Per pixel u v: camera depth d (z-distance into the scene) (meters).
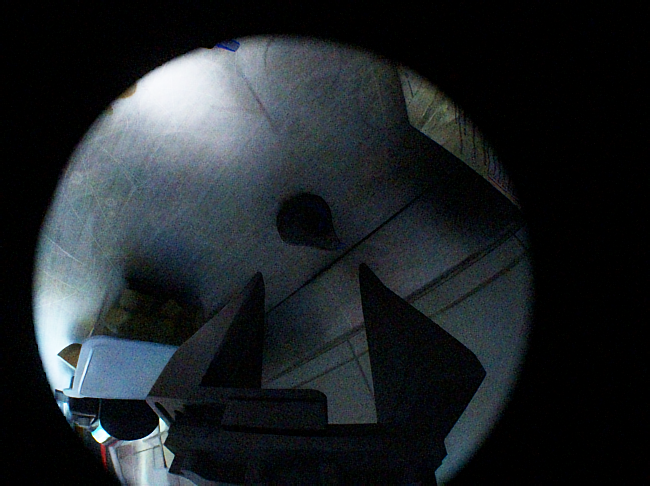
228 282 0.265
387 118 0.159
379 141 0.174
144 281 0.227
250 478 0.052
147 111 0.117
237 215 0.197
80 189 0.138
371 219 0.245
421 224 0.225
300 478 0.055
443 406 0.065
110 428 0.333
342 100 0.142
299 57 0.115
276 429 0.056
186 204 0.176
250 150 0.156
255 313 0.120
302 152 0.167
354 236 0.260
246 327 0.107
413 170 0.205
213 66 0.109
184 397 0.066
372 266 0.251
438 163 0.204
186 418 0.067
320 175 0.187
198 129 0.136
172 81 0.109
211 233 0.205
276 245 0.239
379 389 0.102
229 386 0.087
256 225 0.211
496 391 0.154
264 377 0.312
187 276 0.239
